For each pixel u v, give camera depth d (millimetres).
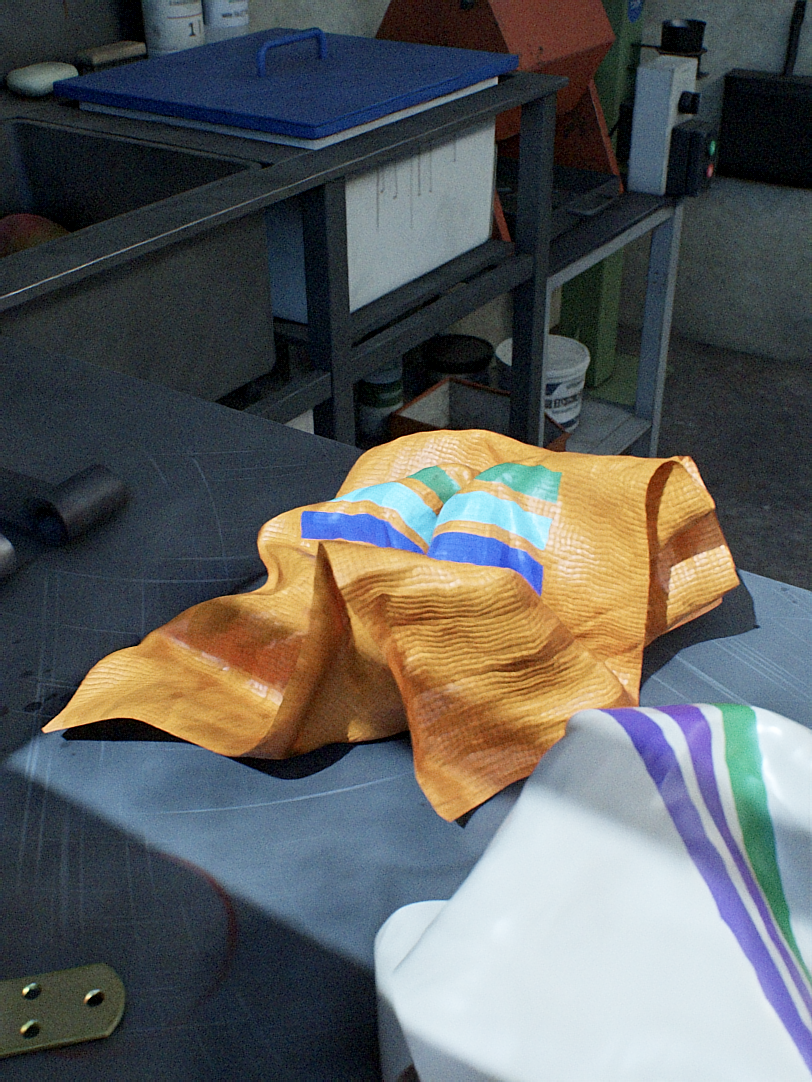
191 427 705
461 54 1579
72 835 435
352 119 1329
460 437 565
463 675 440
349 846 429
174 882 416
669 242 2162
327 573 430
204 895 411
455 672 440
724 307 2988
